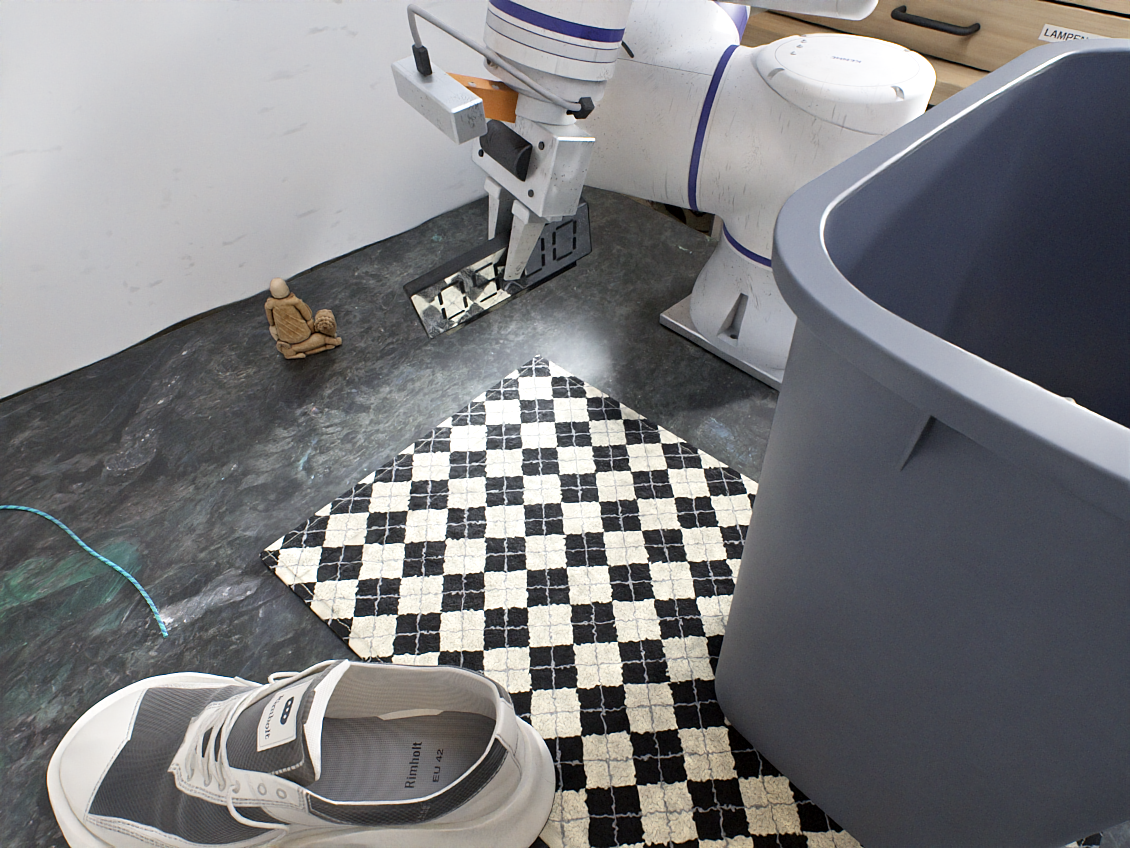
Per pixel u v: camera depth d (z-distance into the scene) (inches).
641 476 26.95
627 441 28.22
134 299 31.15
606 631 22.43
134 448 27.70
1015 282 20.46
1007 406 8.15
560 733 20.21
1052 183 18.58
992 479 9.51
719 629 22.56
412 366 31.38
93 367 30.92
